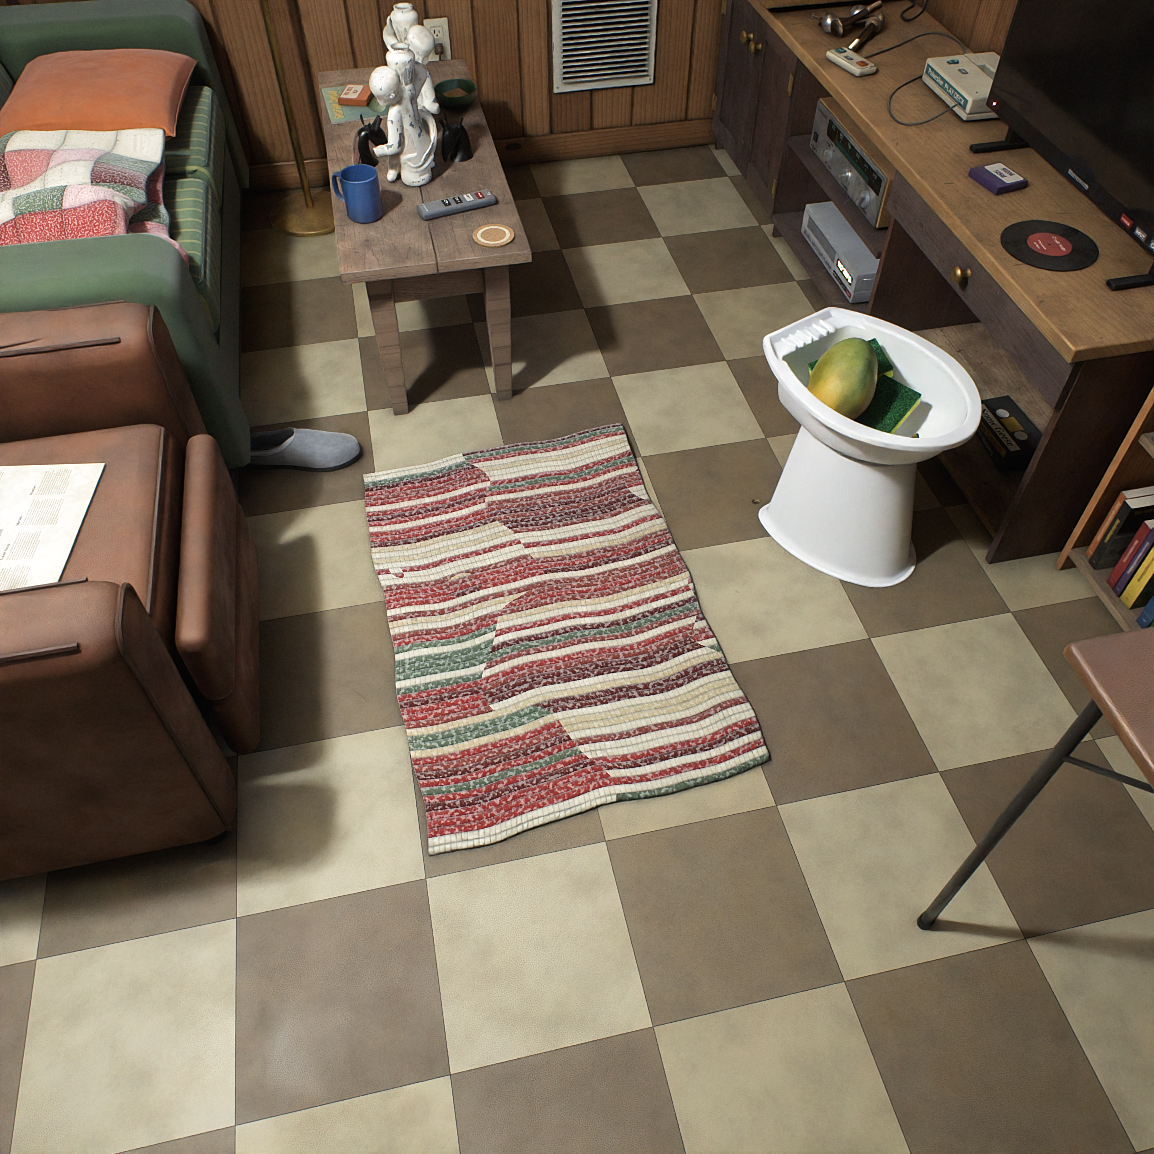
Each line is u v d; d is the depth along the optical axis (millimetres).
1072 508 1980
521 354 2537
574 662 1895
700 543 2105
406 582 2022
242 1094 1408
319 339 2580
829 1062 1435
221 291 2217
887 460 1795
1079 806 1701
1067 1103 1399
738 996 1496
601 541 2101
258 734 1678
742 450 2297
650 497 2196
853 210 2415
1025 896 1597
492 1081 1419
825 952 1539
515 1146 1365
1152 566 1816
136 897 1598
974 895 1598
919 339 1912
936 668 1891
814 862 1635
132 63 2363
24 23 2453
